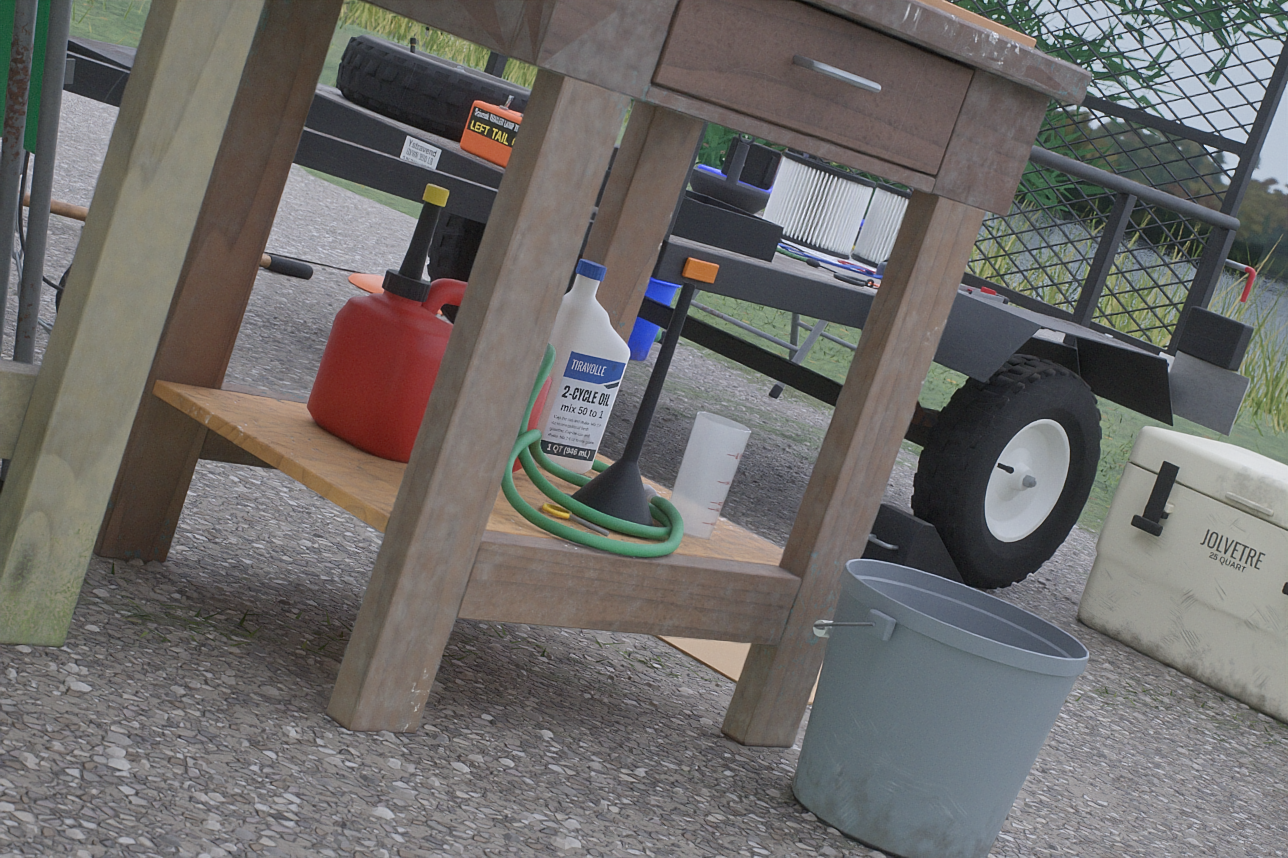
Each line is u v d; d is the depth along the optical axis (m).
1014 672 2.523
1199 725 3.828
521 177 2.288
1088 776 3.236
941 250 2.732
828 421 5.931
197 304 2.627
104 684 2.253
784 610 2.761
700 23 2.355
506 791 2.347
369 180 3.609
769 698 2.798
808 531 2.767
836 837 2.572
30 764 2.000
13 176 2.615
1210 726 3.842
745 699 2.800
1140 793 3.243
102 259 2.197
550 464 2.792
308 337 4.526
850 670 2.581
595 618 2.548
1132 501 4.303
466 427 2.327
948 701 2.526
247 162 2.608
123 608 2.500
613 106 2.317
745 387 6.026
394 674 2.376
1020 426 4.223
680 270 3.763
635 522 2.672
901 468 5.553
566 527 2.522
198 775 2.106
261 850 1.988
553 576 2.483
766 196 5.090
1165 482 4.237
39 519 2.246
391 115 4.287
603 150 2.328
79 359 2.216
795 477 4.886
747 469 4.776
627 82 2.316
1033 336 4.469
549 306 2.349
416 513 2.331
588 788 2.444
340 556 3.013
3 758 1.993
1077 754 3.339
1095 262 4.541
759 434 5.307
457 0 2.313
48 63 2.574
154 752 2.124
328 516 3.197
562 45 2.247
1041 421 4.284
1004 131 2.736
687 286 2.663
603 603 2.549
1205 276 4.801
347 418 2.622
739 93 2.424
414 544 2.335
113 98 3.485
